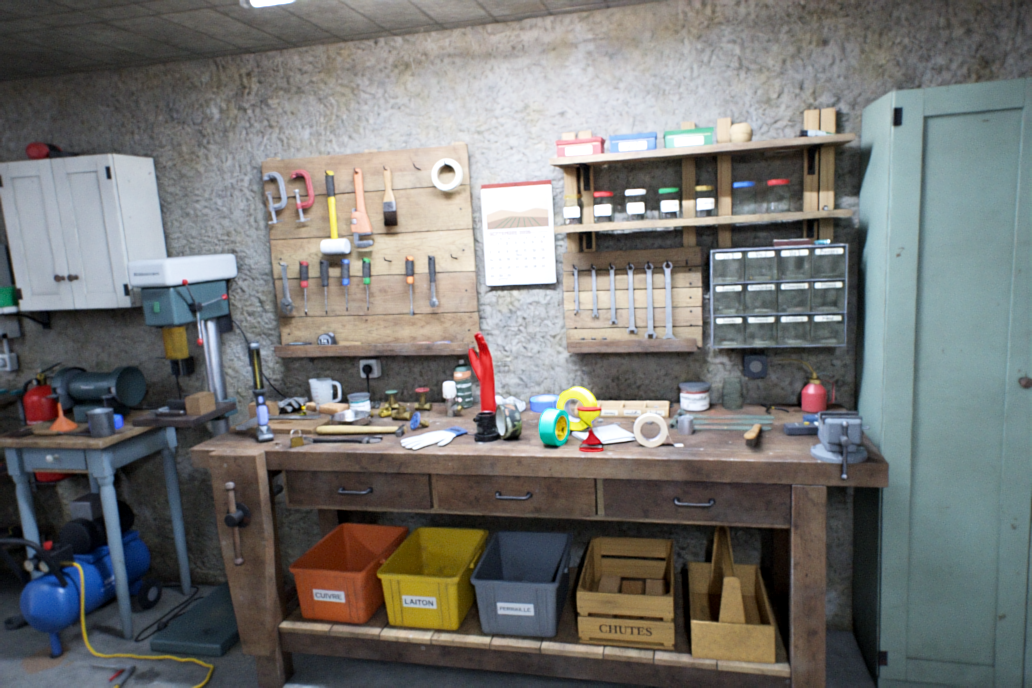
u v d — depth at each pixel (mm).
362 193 2790
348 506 2431
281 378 3125
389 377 2998
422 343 2793
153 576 3479
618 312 2682
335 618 2572
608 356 2775
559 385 2837
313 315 2977
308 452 2396
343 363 3037
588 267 2679
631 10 2544
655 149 2426
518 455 2225
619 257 2647
